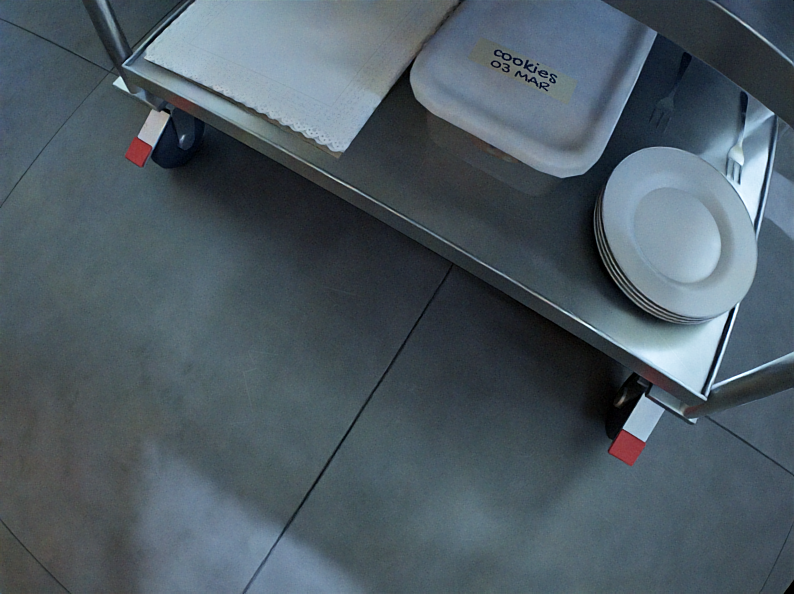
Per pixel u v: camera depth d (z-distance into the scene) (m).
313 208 0.686
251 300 0.647
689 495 0.583
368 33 0.526
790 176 0.735
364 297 0.652
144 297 0.644
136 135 0.718
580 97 0.430
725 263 0.439
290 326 0.638
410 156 0.495
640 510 0.578
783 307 0.662
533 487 0.587
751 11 0.168
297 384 0.617
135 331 0.630
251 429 0.600
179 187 0.693
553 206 0.483
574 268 0.465
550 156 0.407
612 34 0.457
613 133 0.512
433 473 0.590
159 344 0.627
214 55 0.516
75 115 0.731
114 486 0.571
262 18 0.533
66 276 0.650
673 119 0.522
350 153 0.494
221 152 0.710
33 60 0.773
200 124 0.678
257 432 0.599
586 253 0.470
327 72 0.509
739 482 0.586
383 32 0.527
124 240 0.667
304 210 0.685
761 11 0.170
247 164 0.705
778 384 0.331
